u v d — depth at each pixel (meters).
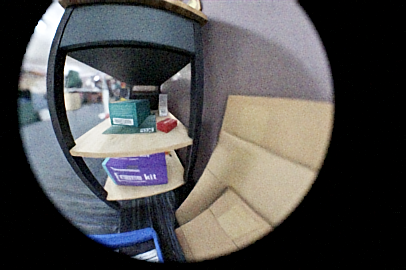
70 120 0.791
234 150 0.100
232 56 0.128
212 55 0.185
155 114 0.469
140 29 0.110
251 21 0.063
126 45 0.125
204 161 0.224
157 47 0.155
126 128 0.234
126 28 0.098
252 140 0.082
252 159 0.067
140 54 0.168
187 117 0.354
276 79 0.058
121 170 0.170
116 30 0.090
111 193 0.126
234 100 0.130
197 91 0.181
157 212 0.149
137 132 0.217
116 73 0.297
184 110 0.383
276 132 0.052
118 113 0.241
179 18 0.137
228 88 0.152
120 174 0.171
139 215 0.120
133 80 0.512
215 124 0.193
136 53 0.160
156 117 0.407
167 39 0.137
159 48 0.157
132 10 0.089
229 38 0.122
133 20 0.098
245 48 0.096
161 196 0.233
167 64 0.254
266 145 0.060
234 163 0.090
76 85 0.731
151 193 0.174
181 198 0.226
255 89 0.094
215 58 0.177
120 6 0.074
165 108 0.435
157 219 0.118
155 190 0.189
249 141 0.086
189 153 0.214
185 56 0.191
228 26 0.112
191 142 0.200
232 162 0.094
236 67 0.125
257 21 0.054
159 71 0.337
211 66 0.196
